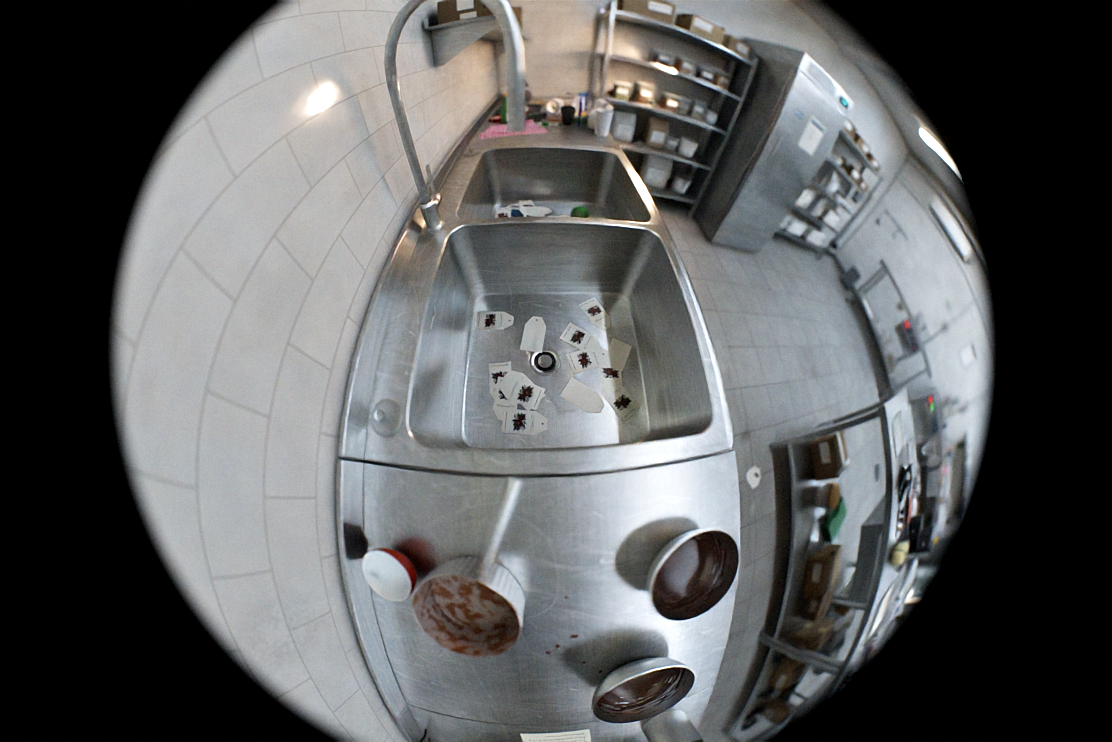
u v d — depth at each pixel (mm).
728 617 218
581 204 1076
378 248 416
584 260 715
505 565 289
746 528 989
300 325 233
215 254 77
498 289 817
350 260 334
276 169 125
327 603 138
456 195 643
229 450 96
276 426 177
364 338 372
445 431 533
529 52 970
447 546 295
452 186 669
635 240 643
